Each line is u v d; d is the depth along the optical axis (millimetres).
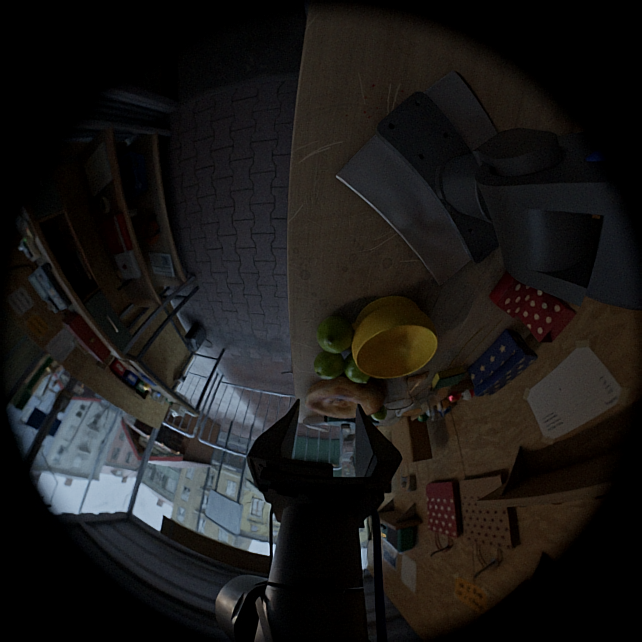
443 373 347
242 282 1201
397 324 181
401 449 547
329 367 273
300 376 392
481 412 376
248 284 1213
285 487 78
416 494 521
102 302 366
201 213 797
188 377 2693
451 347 295
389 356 285
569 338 129
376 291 223
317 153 110
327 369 273
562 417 110
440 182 98
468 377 387
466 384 384
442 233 148
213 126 398
